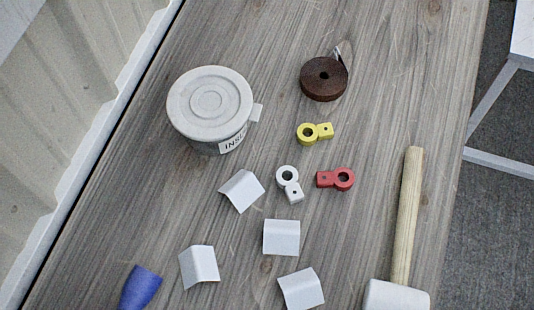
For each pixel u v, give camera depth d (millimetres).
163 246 904
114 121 925
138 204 941
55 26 713
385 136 995
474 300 1678
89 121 877
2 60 596
